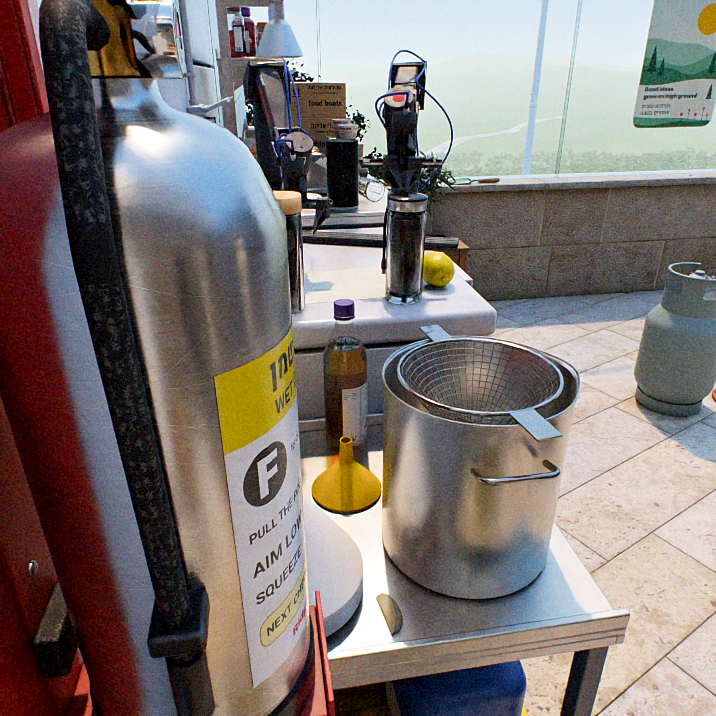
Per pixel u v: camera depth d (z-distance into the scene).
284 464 0.331
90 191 0.205
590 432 2.281
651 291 3.754
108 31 0.247
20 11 0.384
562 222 3.462
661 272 3.721
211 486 0.292
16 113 0.409
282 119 1.378
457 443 0.685
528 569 0.790
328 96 2.683
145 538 0.265
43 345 0.247
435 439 0.697
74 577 0.316
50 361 0.250
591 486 1.982
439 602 0.786
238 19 2.331
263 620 0.351
